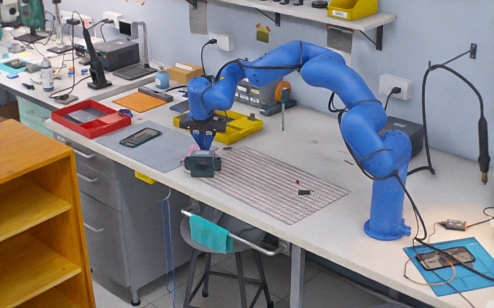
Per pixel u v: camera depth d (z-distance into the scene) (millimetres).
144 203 2824
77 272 2601
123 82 3262
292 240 2060
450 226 2051
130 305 2992
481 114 2091
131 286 2901
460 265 1883
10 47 3775
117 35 3704
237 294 3064
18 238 2791
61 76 3363
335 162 2480
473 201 2208
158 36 3473
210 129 2324
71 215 2518
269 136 2688
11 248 2723
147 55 3392
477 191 2268
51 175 2523
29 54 3708
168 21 3385
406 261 1915
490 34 2276
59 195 2531
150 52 3557
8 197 2531
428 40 2454
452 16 2354
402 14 2492
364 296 3029
